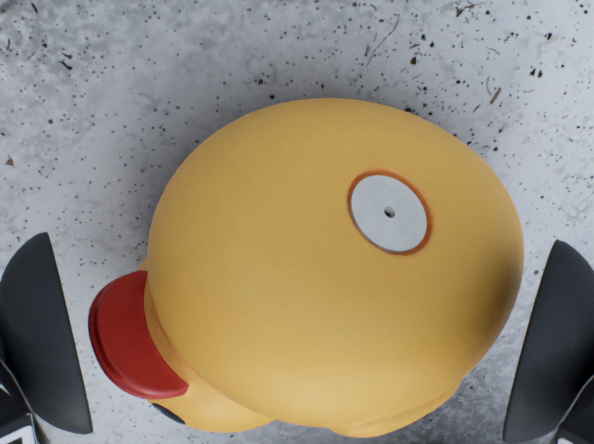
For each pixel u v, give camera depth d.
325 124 0.165
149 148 0.197
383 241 0.158
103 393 0.234
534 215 0.225
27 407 0.140
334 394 0.152
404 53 0.194
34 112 0.187
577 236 0.231
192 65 0.188
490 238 0.169
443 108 0.203
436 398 0.169
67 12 0.176
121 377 0.170
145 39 0.182
